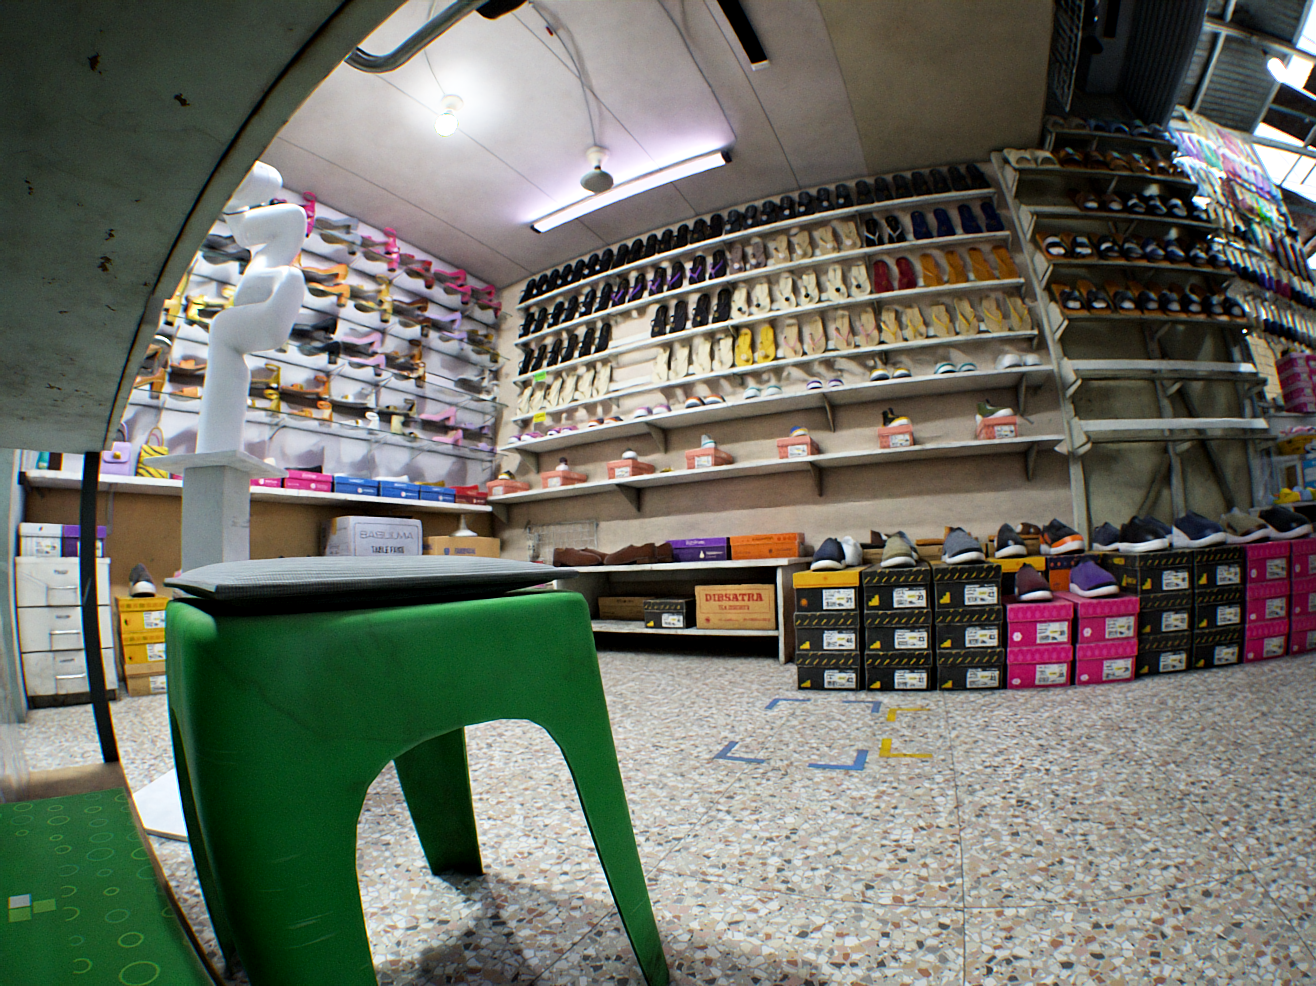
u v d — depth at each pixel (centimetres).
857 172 216.4
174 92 7.5
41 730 58.5
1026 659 121.5
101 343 20.1
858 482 224.0
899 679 137.9
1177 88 105.0
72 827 11.9
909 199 199.8
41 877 7.1
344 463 225.1
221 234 151.4
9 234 6.9
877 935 42.5
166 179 11.2
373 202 209.7
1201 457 150.8
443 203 224.6
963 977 32.7
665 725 125.0
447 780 57.5
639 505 273.2
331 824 19.9
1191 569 103.2
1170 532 129.2
